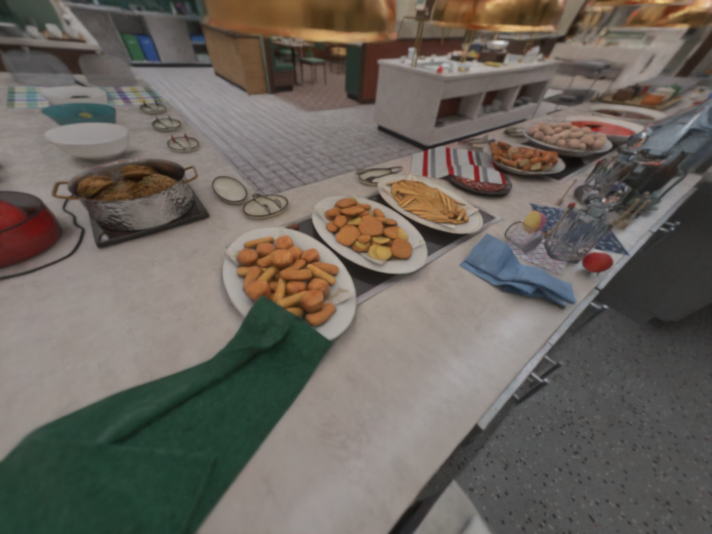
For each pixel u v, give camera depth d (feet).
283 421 1.546
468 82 11.406
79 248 2.462
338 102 18.001
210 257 2.476
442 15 2.101
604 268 2.477
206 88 18.414
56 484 1.294
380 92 13.112
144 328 1.920
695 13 4.207
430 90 11.070
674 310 5.459
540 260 2.705
